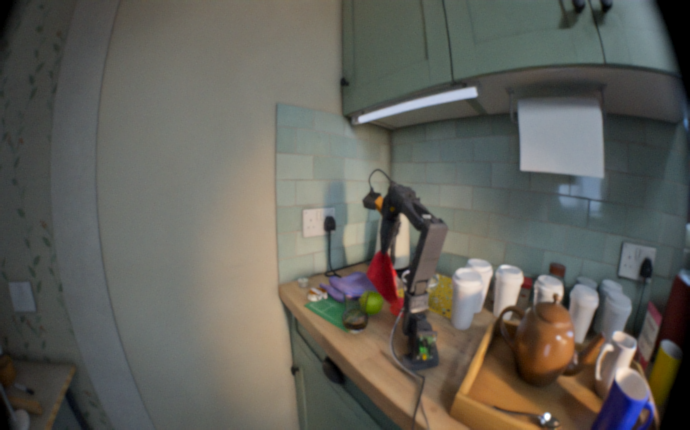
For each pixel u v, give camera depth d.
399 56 0.602
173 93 0.492
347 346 0.464
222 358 0.655
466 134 0.713
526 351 0.255
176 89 0.495
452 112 0.691
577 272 0.377
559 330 0.213
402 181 1.006
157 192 0.500
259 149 0.684
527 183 0.530
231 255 0.660
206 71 0.543
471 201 0.722
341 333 0.511
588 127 0.225
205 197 0.594
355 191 0.939
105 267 0.401
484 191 0.673
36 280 0.207
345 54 0.816
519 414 0.200
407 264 0.846
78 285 0.329
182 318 0.566
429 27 0.487
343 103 0.853
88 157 0.339
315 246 0.844
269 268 0.746
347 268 0.935
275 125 0.708
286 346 0.812
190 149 0.550
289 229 0.772
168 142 0.505
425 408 0.288
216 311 0.638
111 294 0.413
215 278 0.632
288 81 0.714
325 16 0.765
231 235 0.656
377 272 0.597
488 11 0.341
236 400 0.690
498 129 0.601
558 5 0.189
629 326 0.176
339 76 0.841
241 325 0.695
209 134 0.580
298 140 0.758
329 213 0.858
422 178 0.909
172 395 0.533
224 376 0.660
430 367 0.376
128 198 0.443
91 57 0.285
